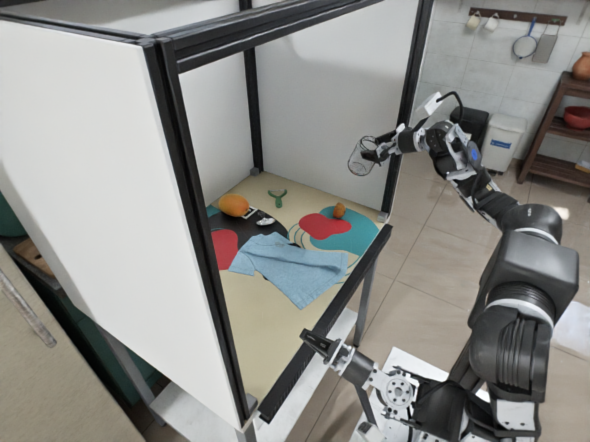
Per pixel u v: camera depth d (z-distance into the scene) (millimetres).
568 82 2423
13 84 421
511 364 488
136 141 339
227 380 603
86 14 767
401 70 999
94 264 649
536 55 2646
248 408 738
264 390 807
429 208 2705
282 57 1183
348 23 1007
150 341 733
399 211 2679
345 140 1226
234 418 704
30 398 911
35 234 780
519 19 2603
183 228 383
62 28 327
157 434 1506
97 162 410
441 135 808
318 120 1242
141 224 437
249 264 1106
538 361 471
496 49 2798
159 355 757
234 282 1054
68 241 662
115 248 538
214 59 337
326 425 1531
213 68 1132
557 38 2558
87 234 576
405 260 2287
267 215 1297
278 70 1219
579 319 1931
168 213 383
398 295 2072
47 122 426
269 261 1116
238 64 1222
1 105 479
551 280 547
